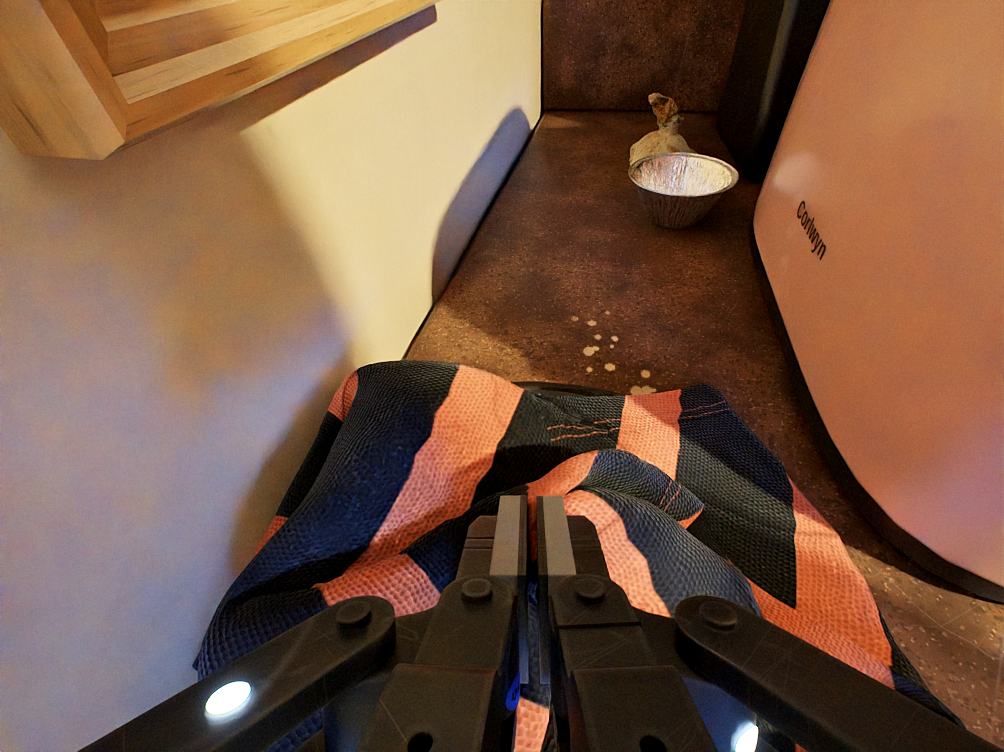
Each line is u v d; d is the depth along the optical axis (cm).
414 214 24.8
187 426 12.8
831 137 19.7
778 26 31.3
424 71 23.9
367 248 20.7
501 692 6.0
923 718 5.3
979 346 12.0
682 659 6.8
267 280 15.0
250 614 12.0
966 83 12.8
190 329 12.5
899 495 14.9
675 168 34.2
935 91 13.9
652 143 38.6
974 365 12.2
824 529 16.7
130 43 8.7
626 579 13.0
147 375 11.5
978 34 12.6
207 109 10.1
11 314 8.9
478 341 25.2
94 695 11.4
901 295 14.4
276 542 13.0
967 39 12.9
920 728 5.2
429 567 13.8
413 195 24.4
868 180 16.6
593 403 19.3
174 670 13.5
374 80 19.5
